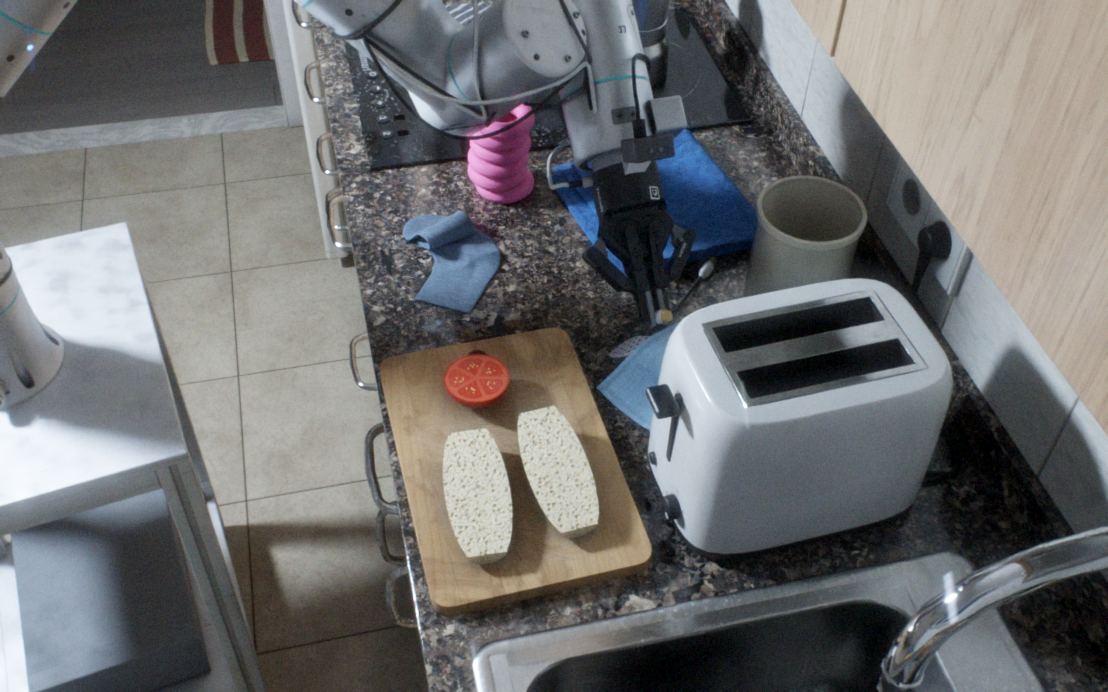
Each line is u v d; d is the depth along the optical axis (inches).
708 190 57.35
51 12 43.29
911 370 39.48
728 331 41.16
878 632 42.76
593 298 52.63
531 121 54.39
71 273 62.34
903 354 40.43
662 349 47.77
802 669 44.31
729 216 55.99
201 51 130.79
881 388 38.93
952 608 26.05
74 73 127.14
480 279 53.18
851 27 24.75
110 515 74.91
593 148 47.66
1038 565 25.50
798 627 42.08
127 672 68.57
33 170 115.31
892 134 23.70
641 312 48.39
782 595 41.85
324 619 81.12
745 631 41.40
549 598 41.70
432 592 41.06
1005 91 19.67
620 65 47.64
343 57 65.98
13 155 116.91
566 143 51.20
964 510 44.77
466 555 41.38
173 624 69.54
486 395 46.11
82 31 132.99
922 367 39.59
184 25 134.44
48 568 72.11
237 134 120.22
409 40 47.42
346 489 88.94
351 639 80.07
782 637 42.30
